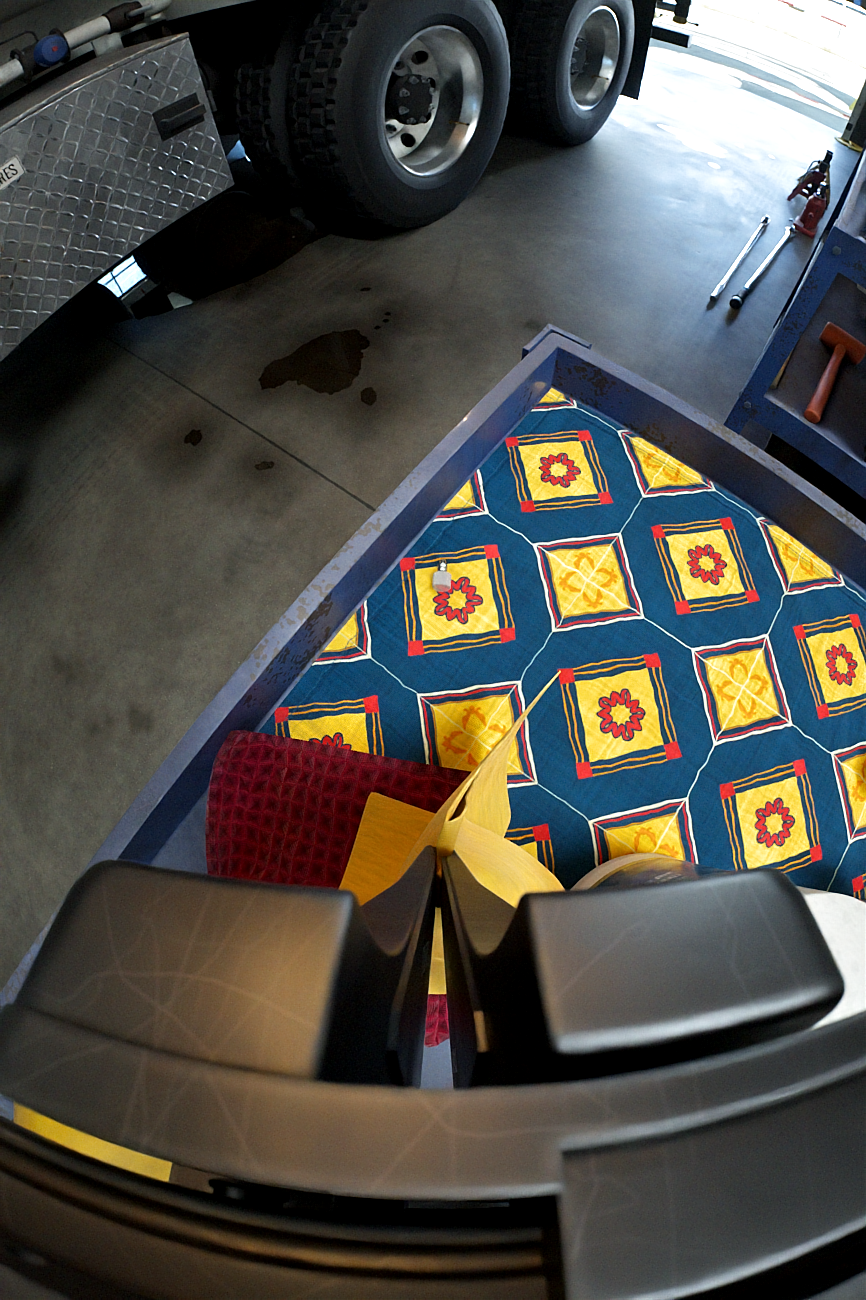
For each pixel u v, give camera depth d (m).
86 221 0.837
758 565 0.295
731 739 0.258
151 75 0.689
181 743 0.229
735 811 0.244
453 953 0.075
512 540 0.305
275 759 0.259
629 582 0.294
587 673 0.275
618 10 1.510
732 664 0.273
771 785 0.247
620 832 0.243
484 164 1.764
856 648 0.274
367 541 0.265
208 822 0.230
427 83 1.351
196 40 1.062
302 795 0.245
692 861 0.236
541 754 0.260
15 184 0.639
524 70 1.639
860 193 0.616
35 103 0.563
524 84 1.711
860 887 0.221
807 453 0.764
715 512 0.309
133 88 0.684
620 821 0.246
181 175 0.948
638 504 0.313
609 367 0.308
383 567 0.296
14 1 0.466
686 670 0.273
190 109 0.802
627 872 0.201
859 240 0.442
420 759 0.261
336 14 0.933
